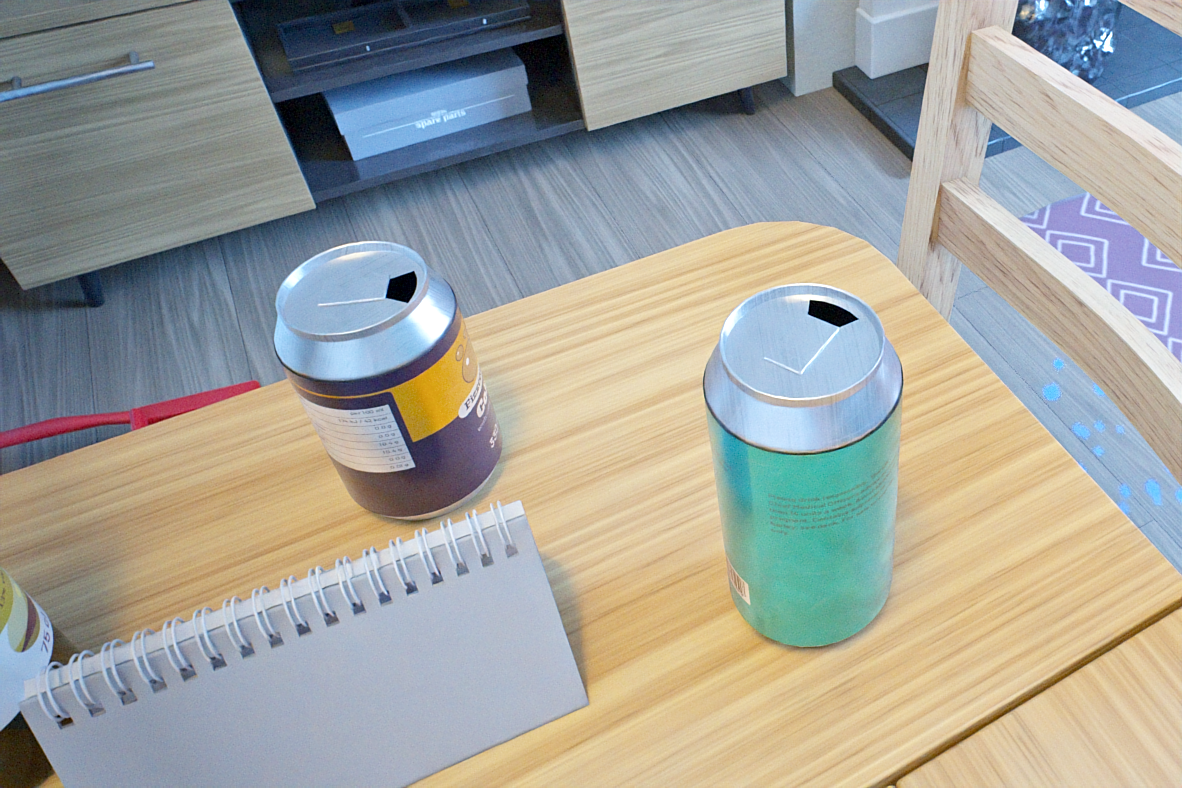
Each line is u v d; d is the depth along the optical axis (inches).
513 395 20.11
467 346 16.84
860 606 15.69
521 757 15.06
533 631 14.99
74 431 52.64
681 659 16.24
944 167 27.41
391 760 14.52
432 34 63.32
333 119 69.39
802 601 15.08
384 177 65.40
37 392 57.45
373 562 13.77
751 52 73.41
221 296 63.43
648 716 15.56
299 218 69.04
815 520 13.77
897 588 17.27
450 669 14.58
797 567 14.49
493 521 14.63
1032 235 26.29
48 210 55.63
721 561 17.55
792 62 80.30
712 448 13.98
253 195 60.94
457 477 17.40
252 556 17.35
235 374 58.88
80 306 62.41
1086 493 18.82
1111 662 16.43
